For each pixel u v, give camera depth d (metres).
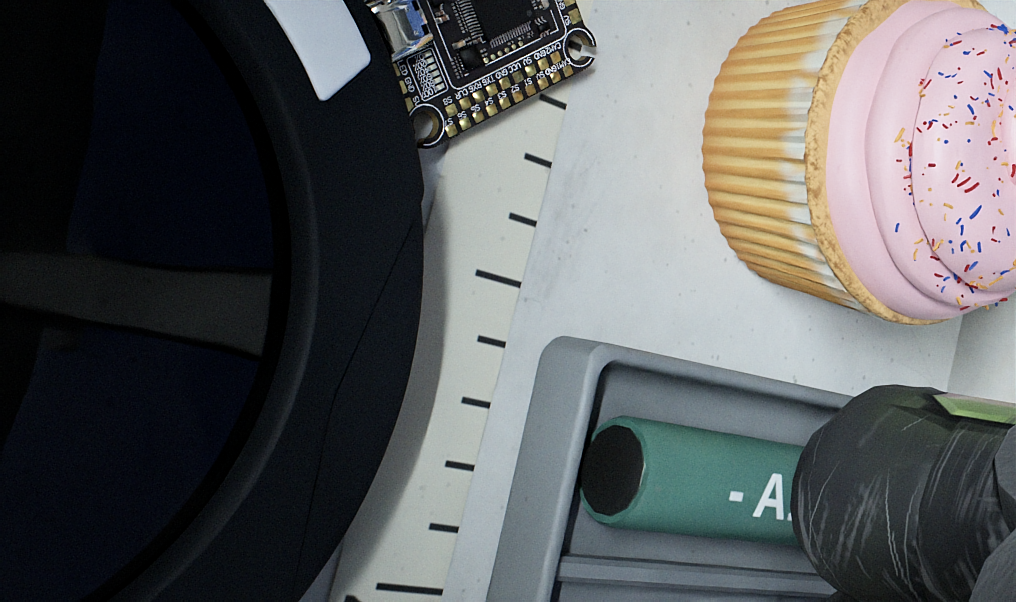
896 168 0.265
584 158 0.267
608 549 0.274
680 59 0.281
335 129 0.212
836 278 0.278
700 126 0.286
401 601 0.247
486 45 0.245
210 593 0.204
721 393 0.291
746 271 0.299
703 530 0.271
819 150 0.265
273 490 0.210
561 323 0.266
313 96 0.209
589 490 0.263
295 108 0.207
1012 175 0.273
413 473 0.246
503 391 0.258
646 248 0.279
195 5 0.199
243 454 0.210
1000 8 0.352
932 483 0.095
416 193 0.222
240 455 0.210
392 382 0.223
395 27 0.230
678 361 0.269
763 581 0.296
